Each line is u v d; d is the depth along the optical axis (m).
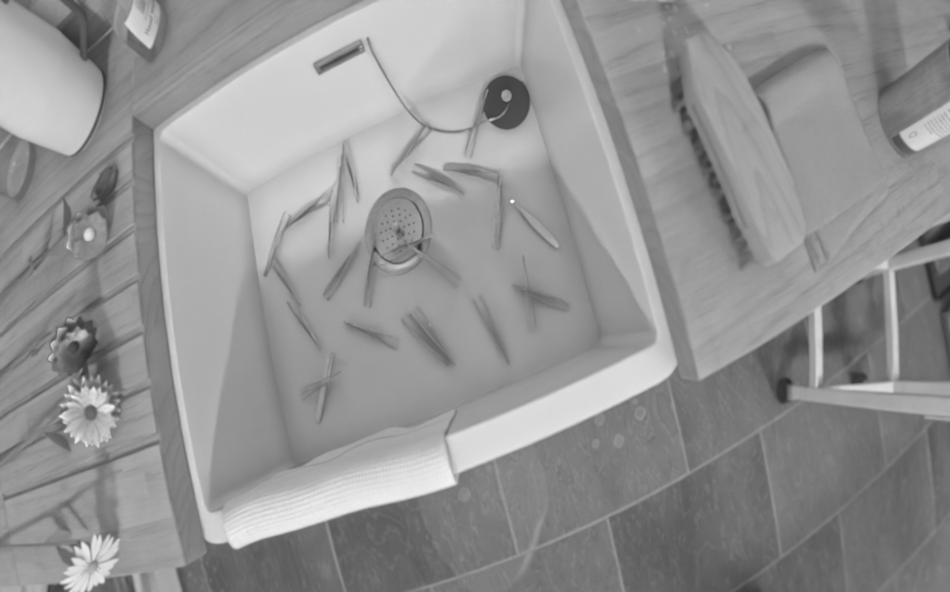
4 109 0.272
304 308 0.622
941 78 0.241
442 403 0.591
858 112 0.336
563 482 1.168
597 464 1.167
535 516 1.161
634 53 0.358
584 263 0.574
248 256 0.615
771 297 0.324
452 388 0.593
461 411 0.506
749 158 0.287
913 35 0.342
